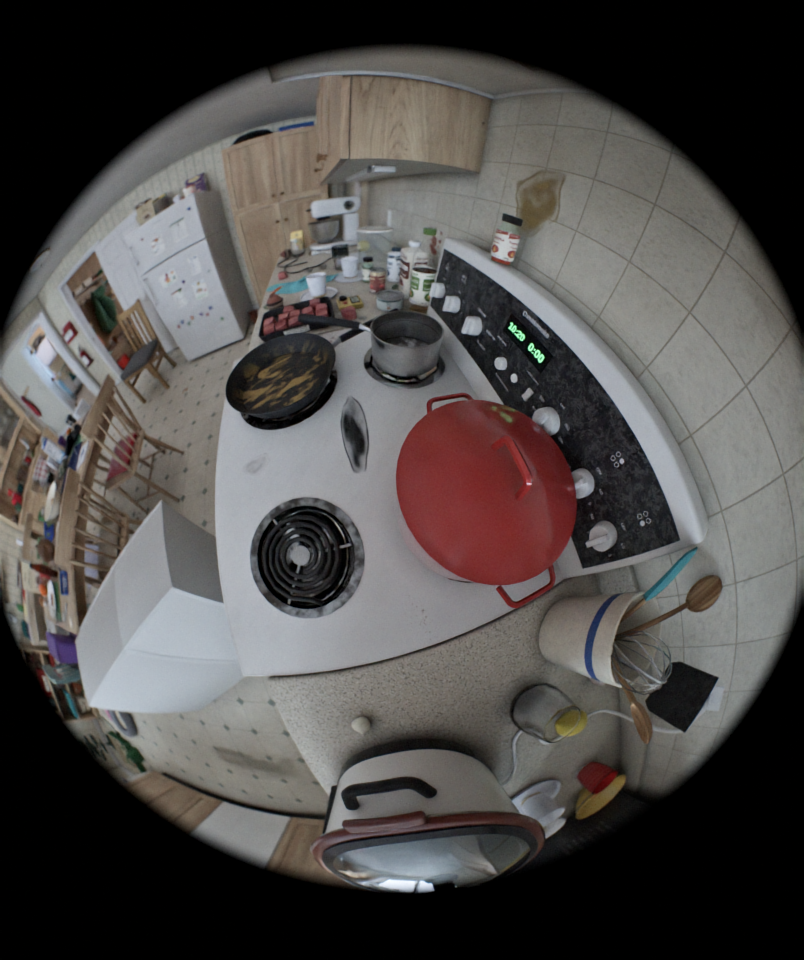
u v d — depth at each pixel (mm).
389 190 630
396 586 335
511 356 373
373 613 315
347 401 481
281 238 1396
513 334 349
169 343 1902
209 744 464
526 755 176
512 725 217
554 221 200
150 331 1330
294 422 451
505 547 222
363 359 542
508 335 362
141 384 1751
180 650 397
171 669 373
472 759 157
